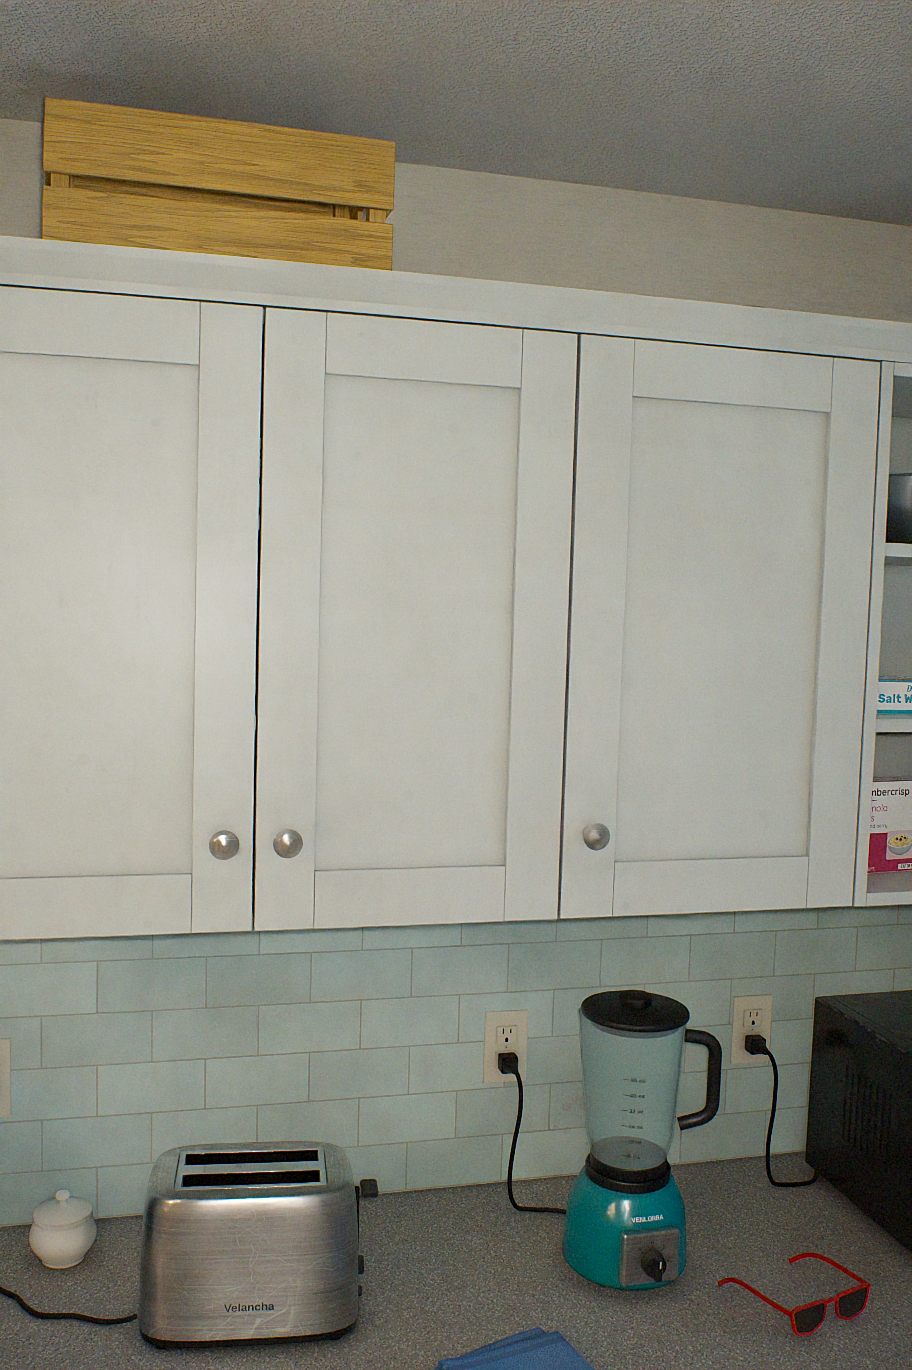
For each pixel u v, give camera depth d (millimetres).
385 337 1405
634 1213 1575
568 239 1793
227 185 1379
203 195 1613
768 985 1969
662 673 1531
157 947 1720
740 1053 1962
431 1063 1835
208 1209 1419
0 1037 1675
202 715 1386
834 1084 1860
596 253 1805
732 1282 1568
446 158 1700
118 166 1344
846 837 1607
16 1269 1587
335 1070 1798
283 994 1770
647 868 1538
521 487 1459
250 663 1395
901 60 1340
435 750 1465
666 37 1308
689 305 1470
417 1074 1831
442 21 1288
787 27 1274
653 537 1515
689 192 1810
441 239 1746
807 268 1892
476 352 1433
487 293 1411
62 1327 1464
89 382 1335
